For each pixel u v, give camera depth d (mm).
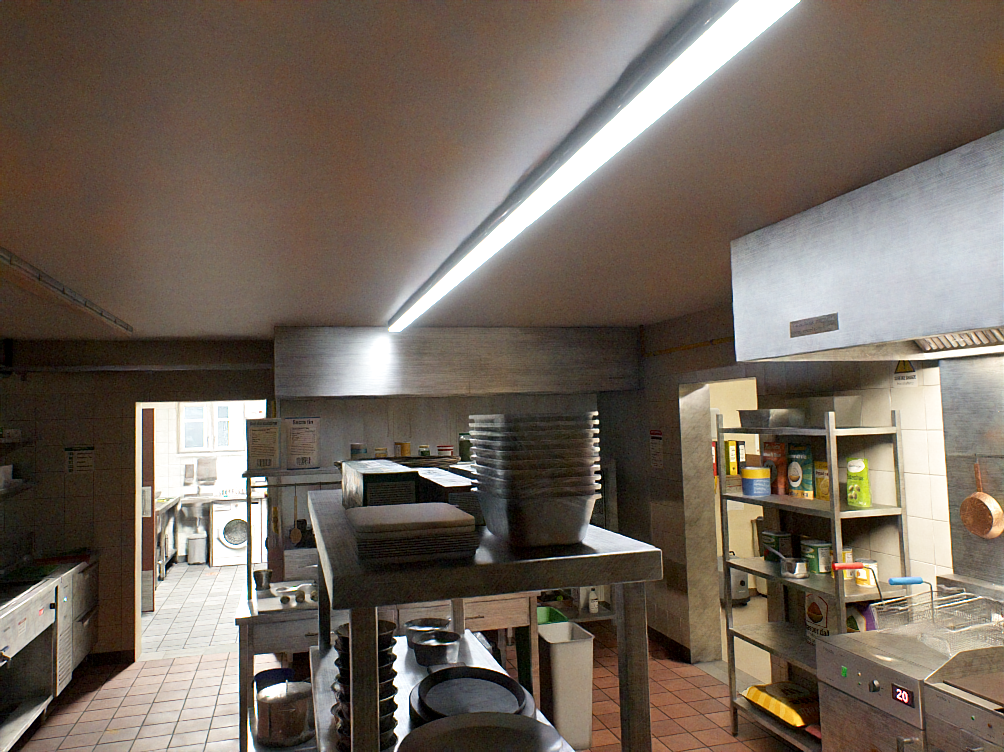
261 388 6478
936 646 2865
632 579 797
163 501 9864
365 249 3169
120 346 6207
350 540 857
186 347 6341
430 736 918
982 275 2051
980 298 2058
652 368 6172
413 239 3018
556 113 1800
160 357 6282
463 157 2085
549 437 838
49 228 2695
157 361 6274
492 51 1486
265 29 1378
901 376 3669
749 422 4316
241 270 3526
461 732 937
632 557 799
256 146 1957
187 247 3041
